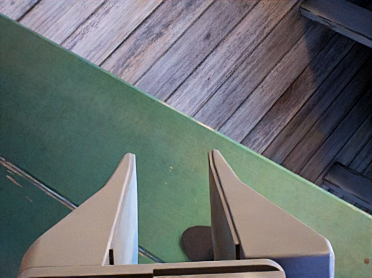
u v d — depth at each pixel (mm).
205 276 224
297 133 3193
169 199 1134
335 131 3420
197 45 2527
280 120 3062
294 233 241
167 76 2482
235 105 2806
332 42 3112
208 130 1140
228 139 1127
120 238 253
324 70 3152
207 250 1094
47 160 1217
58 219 1186
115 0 2196
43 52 1268
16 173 1230
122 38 2274
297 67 3000
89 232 246
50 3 2036
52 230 248
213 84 2667
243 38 2686
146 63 2389
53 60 1258
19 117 1253
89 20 2156
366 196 3426
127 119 1188
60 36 2104
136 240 293
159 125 1168
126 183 279
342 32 2795
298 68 3008
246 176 1104
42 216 1197
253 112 2906
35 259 232
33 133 1237
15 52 1287
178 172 1140
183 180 1134
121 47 2286
